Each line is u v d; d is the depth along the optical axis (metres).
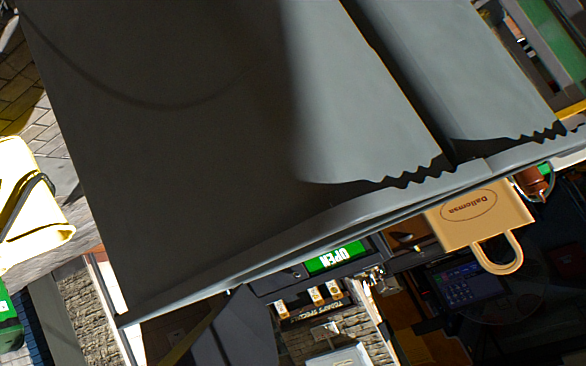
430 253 3.701
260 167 0.614
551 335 6.296
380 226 1.049
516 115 0.715
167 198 0.760
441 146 0.708
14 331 4.234
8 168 2.149
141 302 0.875
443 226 1.798
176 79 0.711
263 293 2.260
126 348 4.980
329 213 0.531
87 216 3.904
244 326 0.129
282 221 0.601
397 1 0.750
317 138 0.578
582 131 0.720
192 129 0.693
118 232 0.893
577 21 1.622
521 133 0.702
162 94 0.739
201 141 0.683
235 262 0.651
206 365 0.115
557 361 3.849
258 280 2.259
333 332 3.774
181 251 0.755
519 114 0.718
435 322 4.088
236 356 0.122
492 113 0.703
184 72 0.697
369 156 0.584
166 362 0.116
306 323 3.897
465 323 5.051
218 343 0.121
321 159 0.570
